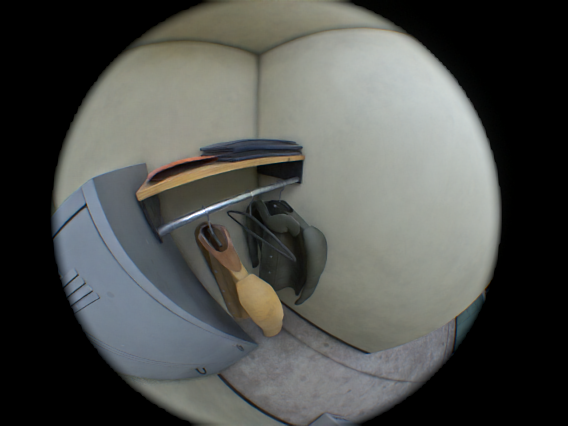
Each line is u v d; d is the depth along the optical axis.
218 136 0.523
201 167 0.291
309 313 1.085
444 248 0.188
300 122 0.478
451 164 0.113
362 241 0.492
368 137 0.325
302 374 0.614
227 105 0.468
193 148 0.460
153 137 0.297
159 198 0.420
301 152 0.546
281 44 0.260
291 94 0.429
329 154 0.462
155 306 0.108
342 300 0.697
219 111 0.458
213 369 0.400
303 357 0.813
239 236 0.897
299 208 0.689
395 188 0.324
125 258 0.072
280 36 0.191
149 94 0.173
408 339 0.281
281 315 0.347
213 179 0.604
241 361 0.750
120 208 0.086
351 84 0.252
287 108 0.481
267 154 0.399
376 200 0.395
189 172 0.245
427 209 0.242
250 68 0.405
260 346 0.948
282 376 0.607
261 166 0.746
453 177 0.119
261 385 0.491
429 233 0.247
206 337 0.229
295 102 0.441
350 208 0.488
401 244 0.355
